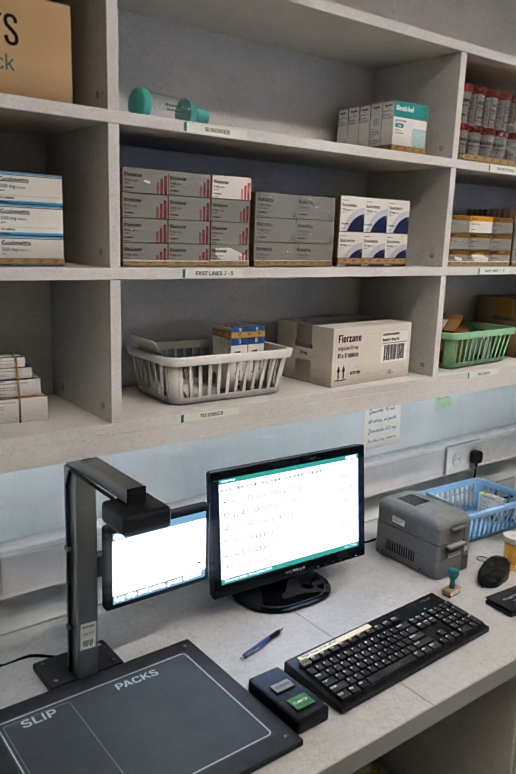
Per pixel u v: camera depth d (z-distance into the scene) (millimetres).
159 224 1210
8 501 1381
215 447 1664
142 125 1132
